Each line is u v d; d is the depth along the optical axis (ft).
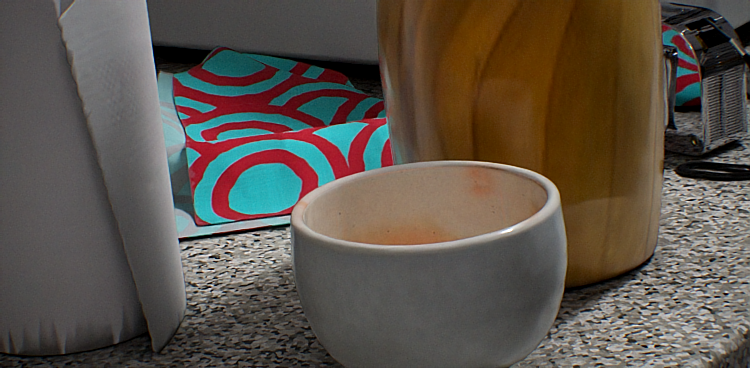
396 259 1.980
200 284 2.563
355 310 2.015
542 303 2.048
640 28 2.333
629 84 2.326
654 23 2.372
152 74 2.397
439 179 2.236
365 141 2.855
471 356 2.024
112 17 2.299
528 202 2.179
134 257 2.320
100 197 2.335
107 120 2.291
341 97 3.127
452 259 1.977
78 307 2.358
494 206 2.224
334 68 3.555
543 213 2.037
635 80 2.334
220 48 3.284
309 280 2.055
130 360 2.340
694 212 2.647
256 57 3.353
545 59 2.264
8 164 2.301
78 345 2.371
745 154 2.863
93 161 2.320
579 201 2.335
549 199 2.074
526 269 2.015
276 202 2.803
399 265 1.981
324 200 2.182
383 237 2.249
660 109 2.416
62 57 2.271
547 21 2.256
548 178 2.315
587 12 2.270
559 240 2.064
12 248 2.336
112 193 2.292
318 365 2.273
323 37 3.418
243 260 2.634
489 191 2.220
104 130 2.286
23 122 2.283
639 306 2.351
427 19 2.305
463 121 2.310
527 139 2.295
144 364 2.324
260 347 2.341
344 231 2.220
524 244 2.009
